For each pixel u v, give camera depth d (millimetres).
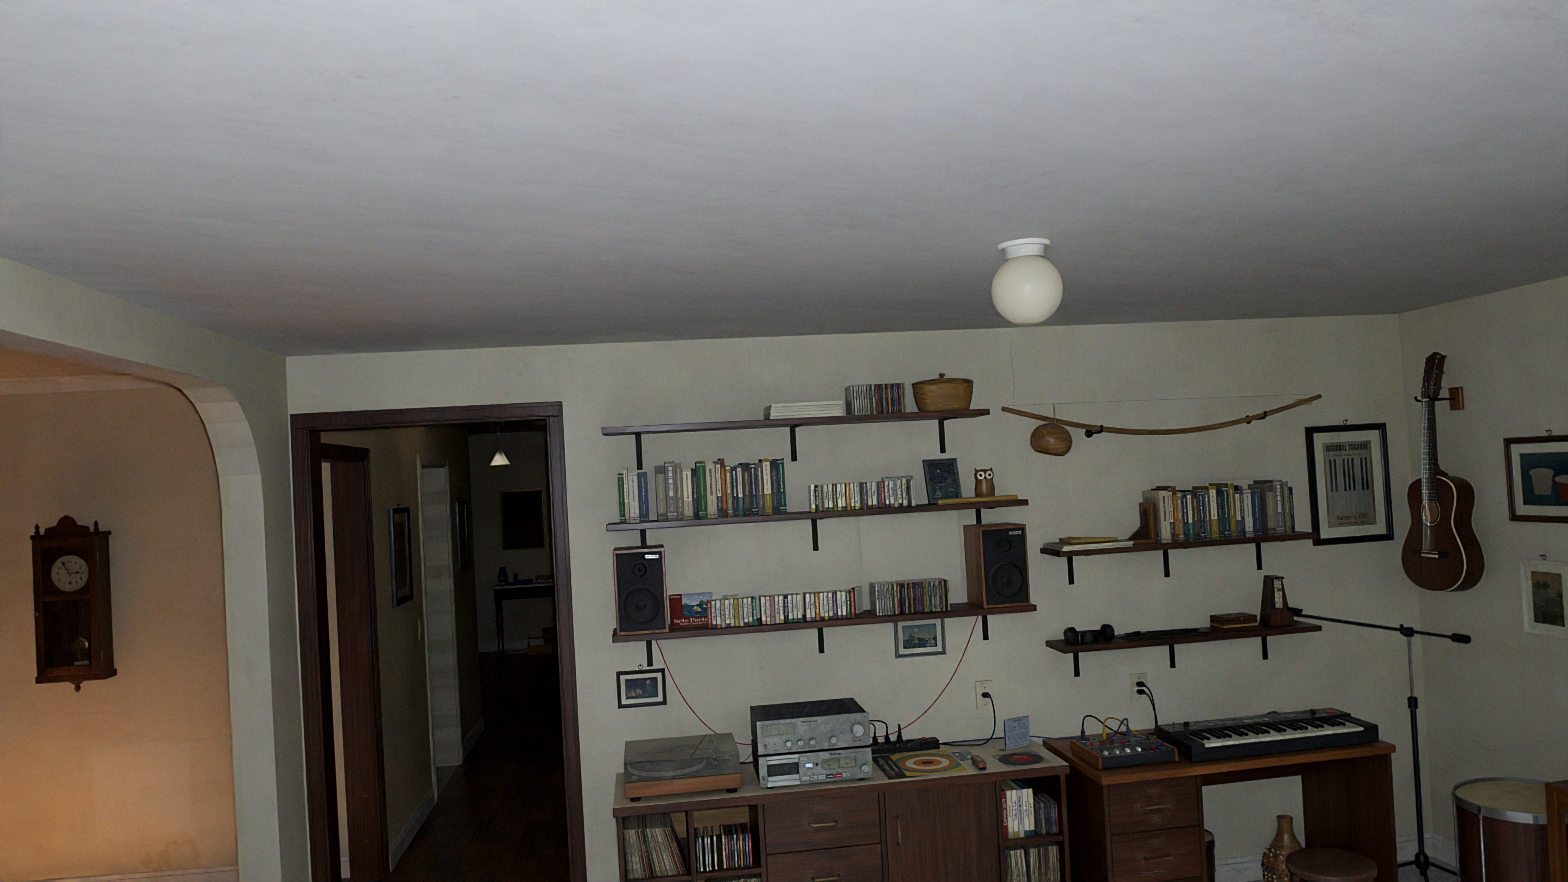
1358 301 4332
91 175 1794
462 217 2233
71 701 5149
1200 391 4690
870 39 1426
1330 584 4731
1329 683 4711
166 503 5246
